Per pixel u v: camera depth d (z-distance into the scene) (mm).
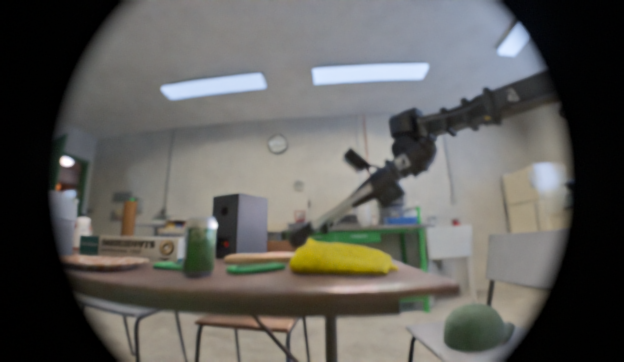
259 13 1769
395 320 2021
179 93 2611
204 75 2487
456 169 3152
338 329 1893
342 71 2369
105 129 3527
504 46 1899
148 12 1614
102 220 3459
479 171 3115
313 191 3261
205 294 340
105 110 2968
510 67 2301
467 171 3131
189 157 3556
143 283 356
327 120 3490
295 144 3447
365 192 416
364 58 2320
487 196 3027
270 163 3413
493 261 845
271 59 2310
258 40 2054
